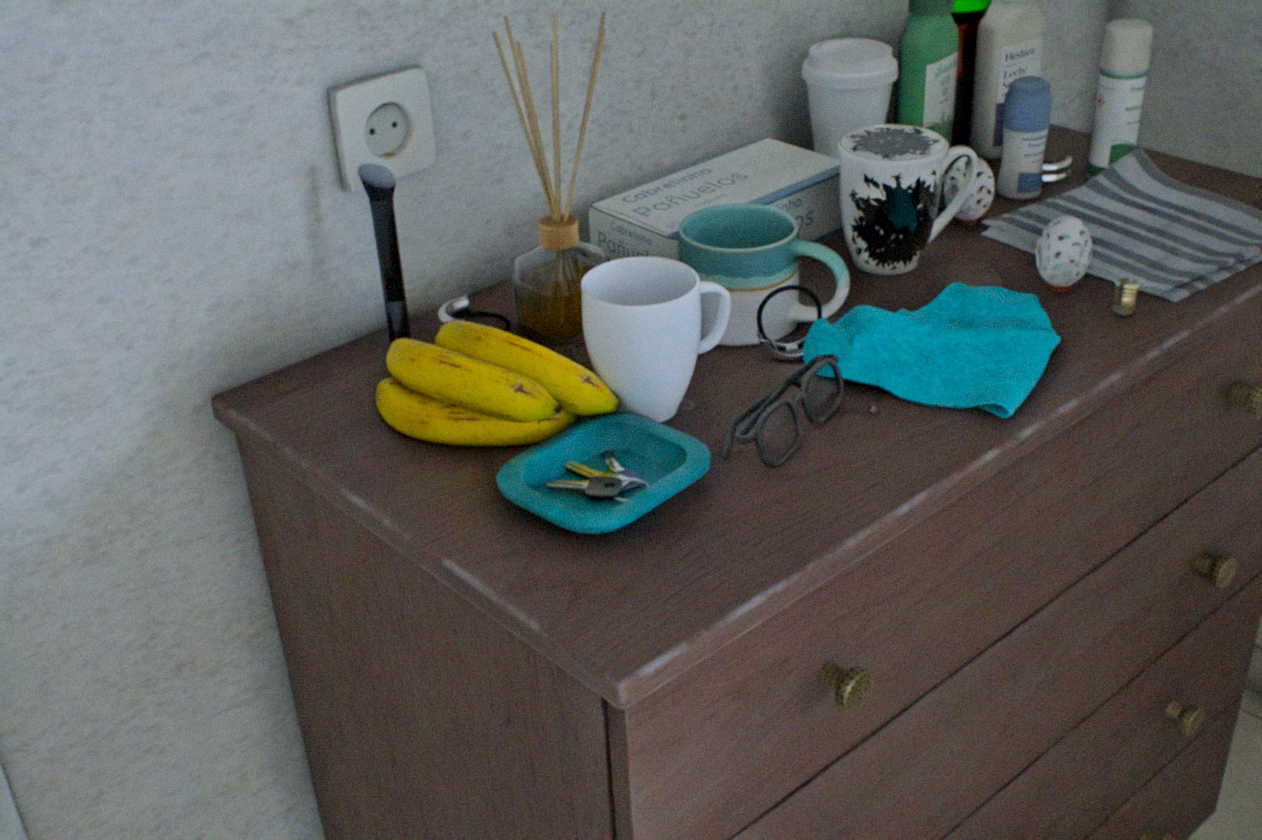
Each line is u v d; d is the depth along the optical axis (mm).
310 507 1099
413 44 1152
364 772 1241
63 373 1057
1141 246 1277
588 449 1019
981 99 1447
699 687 905
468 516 971
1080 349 1132
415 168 1182
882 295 1226
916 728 1128
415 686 1083
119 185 1033
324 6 1088
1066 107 1830
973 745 1210
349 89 1115
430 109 1171
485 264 1287
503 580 909
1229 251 1256
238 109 1072
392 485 1007
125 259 1057
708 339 1074
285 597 1217
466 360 1003
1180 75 1774
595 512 930
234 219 1104
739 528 946
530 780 996
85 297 1047
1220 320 1183
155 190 1052
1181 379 1216
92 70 989
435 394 1012
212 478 1178
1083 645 1287
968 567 1086
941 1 1360
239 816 1336
